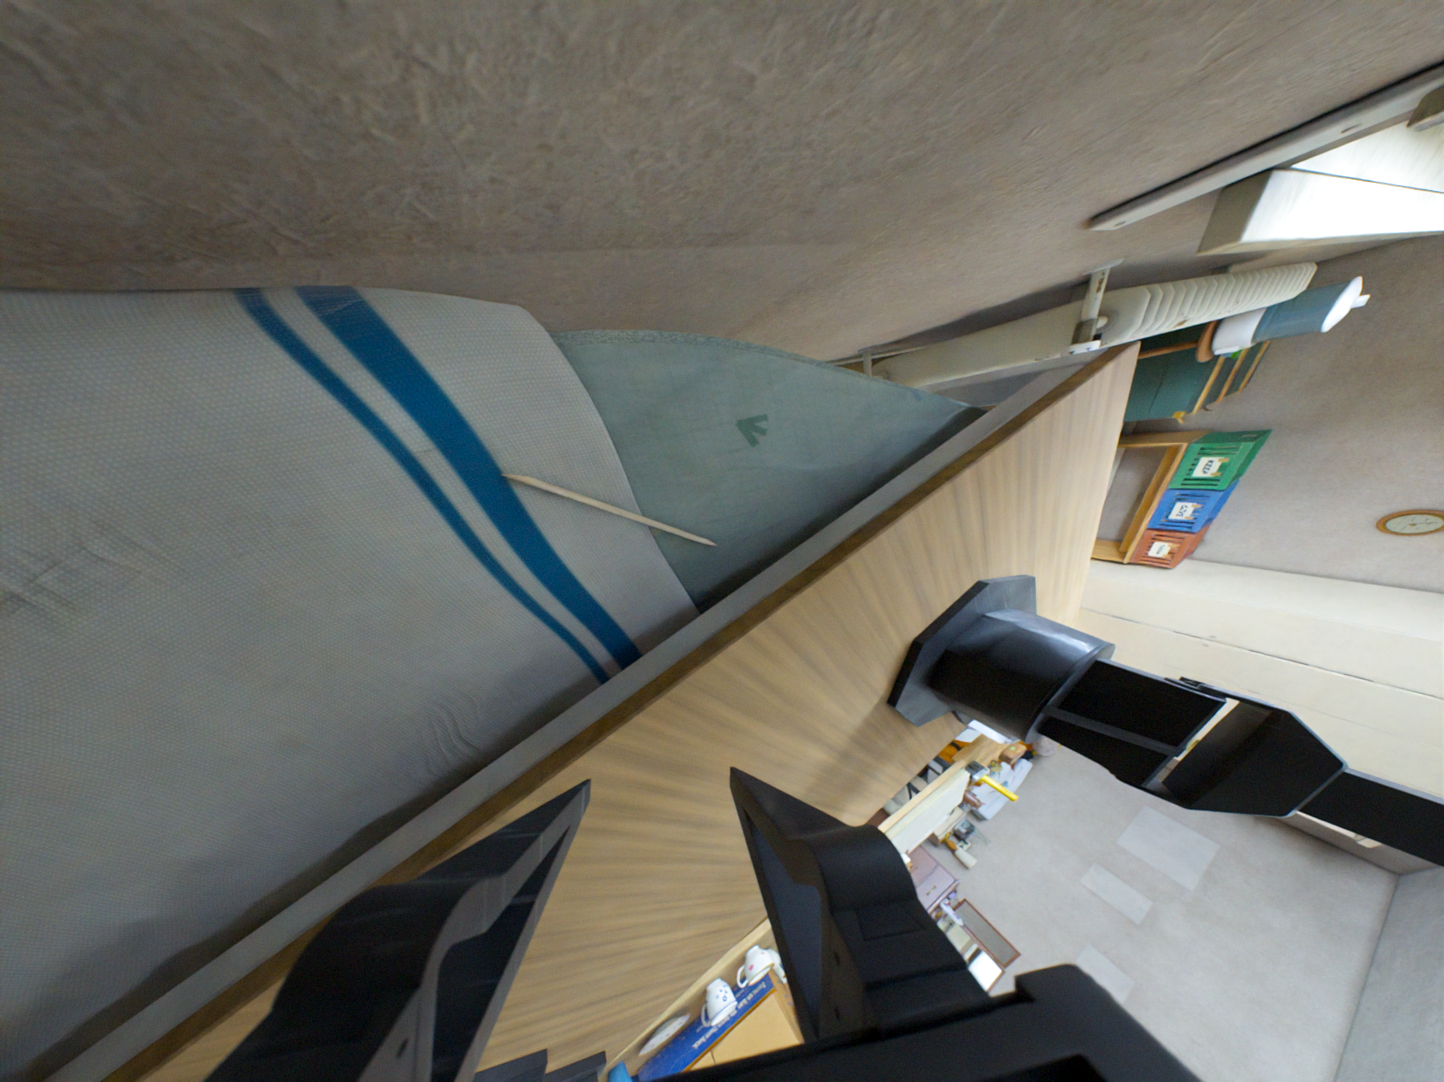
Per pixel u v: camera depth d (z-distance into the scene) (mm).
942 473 209
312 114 97
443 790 196
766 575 206
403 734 172
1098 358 239
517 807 150
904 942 61
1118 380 243
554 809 104
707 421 177
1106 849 3103
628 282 240
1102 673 245
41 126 86
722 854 271
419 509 137
